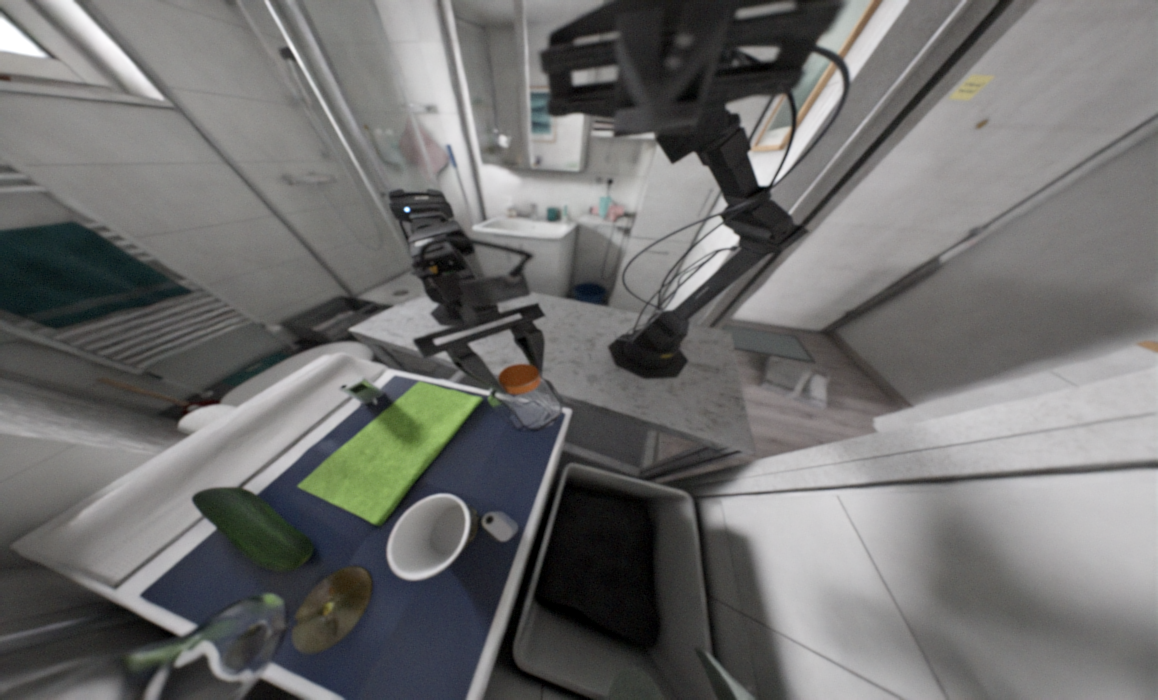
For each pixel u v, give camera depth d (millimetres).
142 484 321
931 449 247
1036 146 1003
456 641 239
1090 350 907
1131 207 912
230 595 258
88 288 893
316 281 1666
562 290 1905
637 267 1569
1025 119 958
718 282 467
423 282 256
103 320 995
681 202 1215
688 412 523
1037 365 1006
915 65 478
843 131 575
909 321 1469
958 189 1153
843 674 263
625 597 592
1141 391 162
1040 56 850
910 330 1452
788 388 1476
